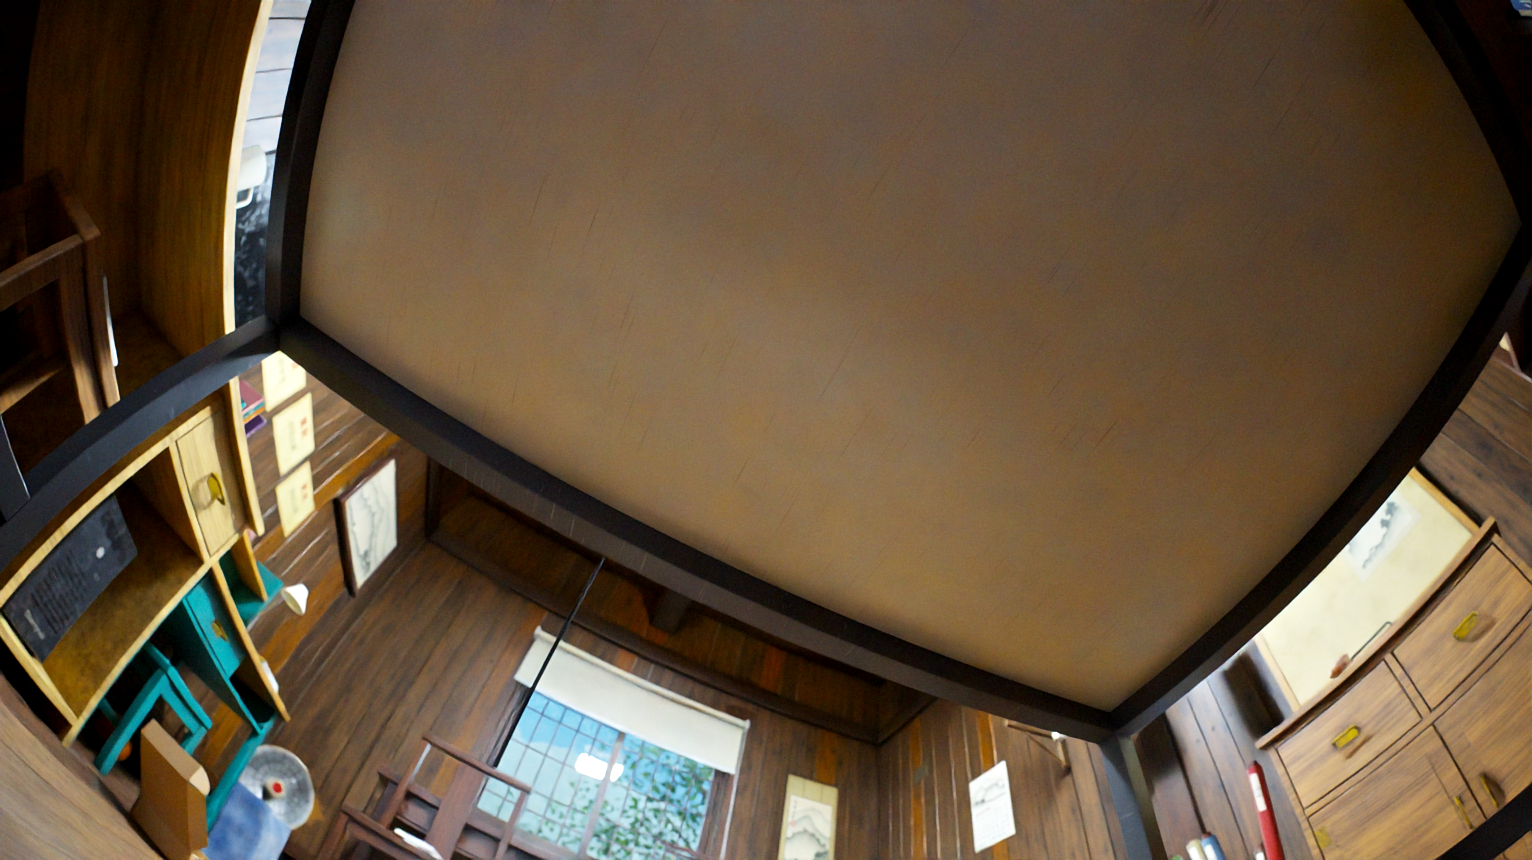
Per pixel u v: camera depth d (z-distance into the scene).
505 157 0.494
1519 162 0.379
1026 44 0.451
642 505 0.721
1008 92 0.476
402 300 0.569
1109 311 0.585
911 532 0.736
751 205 0.535
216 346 0.416
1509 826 0.251
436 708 2.267
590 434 0.668
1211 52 0.435
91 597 0.277
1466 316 0.549
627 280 0.572
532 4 0.409
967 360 0.618
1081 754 2.211
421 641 2.480
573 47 0.441
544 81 0.456
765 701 3.628
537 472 0.685
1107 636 0.844
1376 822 0.738
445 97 0.449
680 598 3.476
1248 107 0.460
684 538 0.748
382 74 0.418
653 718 3.045
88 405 0.223
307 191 0.470
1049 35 0.444
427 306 0.575
